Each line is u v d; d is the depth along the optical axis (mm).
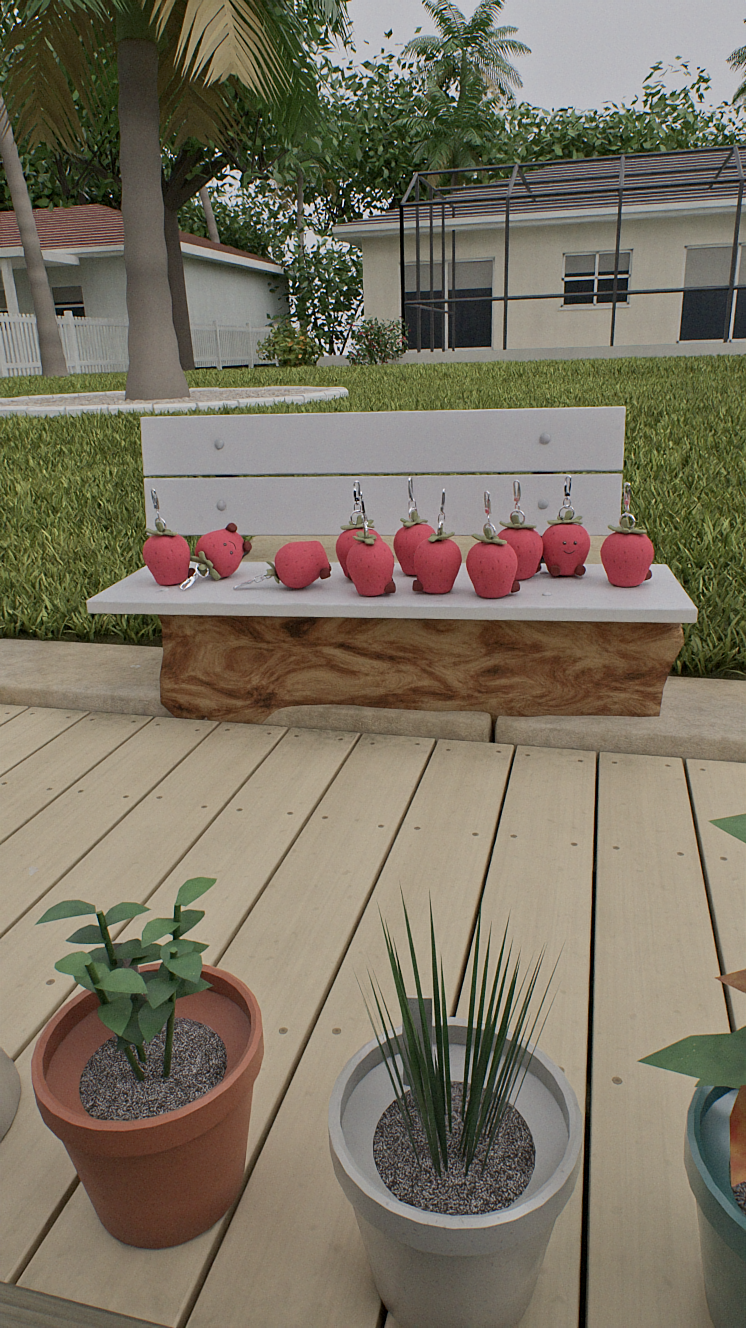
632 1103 761
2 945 995
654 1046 822
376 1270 580
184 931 653
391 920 1016
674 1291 609
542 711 1473
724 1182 557
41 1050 639
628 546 1396
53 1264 641
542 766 1378
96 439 3797
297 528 1781
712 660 1637
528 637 1437
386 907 1041
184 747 1487
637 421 3451
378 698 1517
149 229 5221
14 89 5373
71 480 3125
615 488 1667
